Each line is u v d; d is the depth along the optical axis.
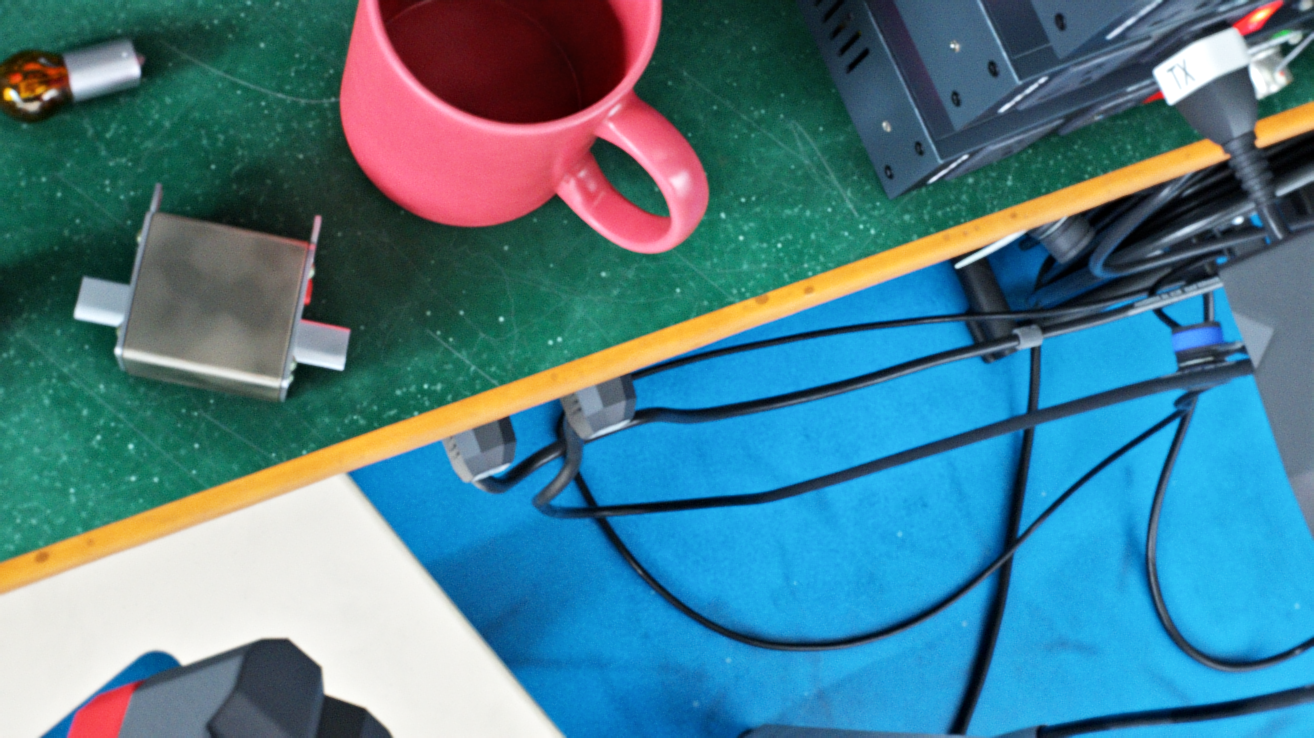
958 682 1.291
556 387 0.536
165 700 0.100
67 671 0.719
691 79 0.565
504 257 0.538
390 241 0.530
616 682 1.226
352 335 0.521
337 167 0.530
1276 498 1.392
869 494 1.302
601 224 0.530
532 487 1.238
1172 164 0.608
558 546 1.235
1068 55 0.451
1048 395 1.356
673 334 0.548
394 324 0.525
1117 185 0.600
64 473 0.492
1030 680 1.306
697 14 0.570
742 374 1.294
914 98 0.535
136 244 0.510
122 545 0.495
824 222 0.567
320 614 0.751
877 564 1.293
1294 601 1.379
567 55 0.552
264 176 0.523
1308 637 1.376
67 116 0.511
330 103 0.533
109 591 0.730
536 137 0.450
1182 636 1.337
